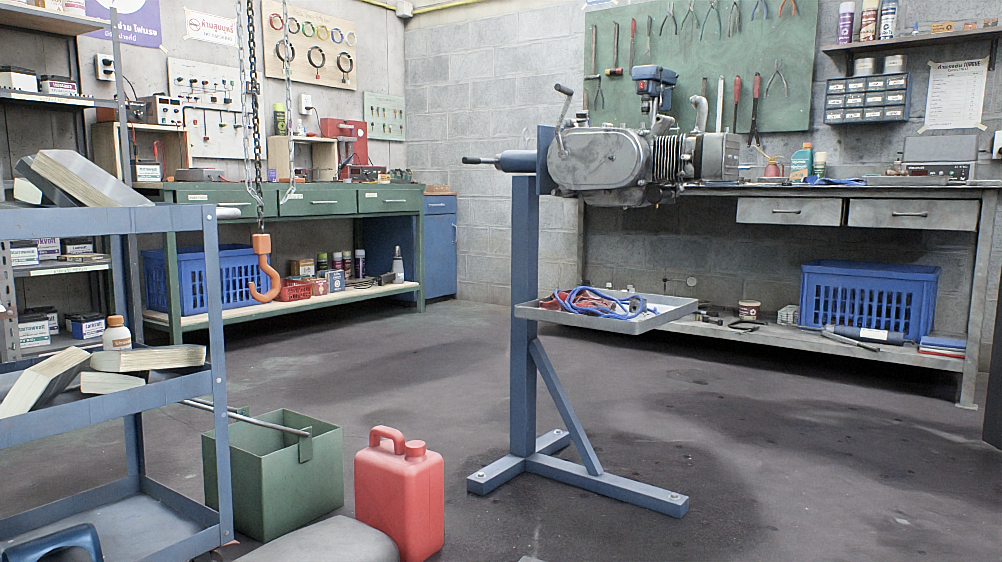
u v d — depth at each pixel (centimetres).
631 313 184.2
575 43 421.5
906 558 159.4
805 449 223.2
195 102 377.1
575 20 419.7
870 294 341.0
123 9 345.9
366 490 156.3
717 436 233.7
